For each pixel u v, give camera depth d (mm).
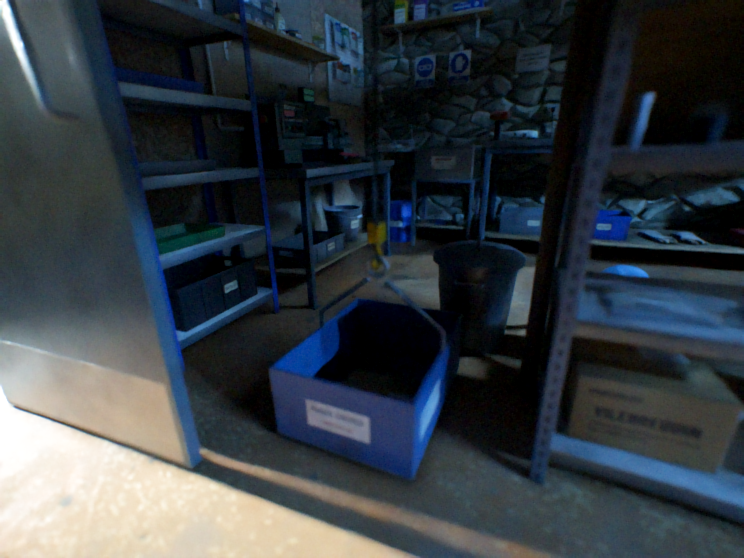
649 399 897
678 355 1019
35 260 1016
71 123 787
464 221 3491
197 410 1347
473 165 3043
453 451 1135
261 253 2567
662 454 929
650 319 825
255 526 926
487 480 1034
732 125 954
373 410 986
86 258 928
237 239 1779
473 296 1533
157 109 1734
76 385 1169
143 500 1006
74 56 722
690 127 705
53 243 959
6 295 1138
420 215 3781
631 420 930
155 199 1808
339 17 3049
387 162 2806
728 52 921
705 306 888
